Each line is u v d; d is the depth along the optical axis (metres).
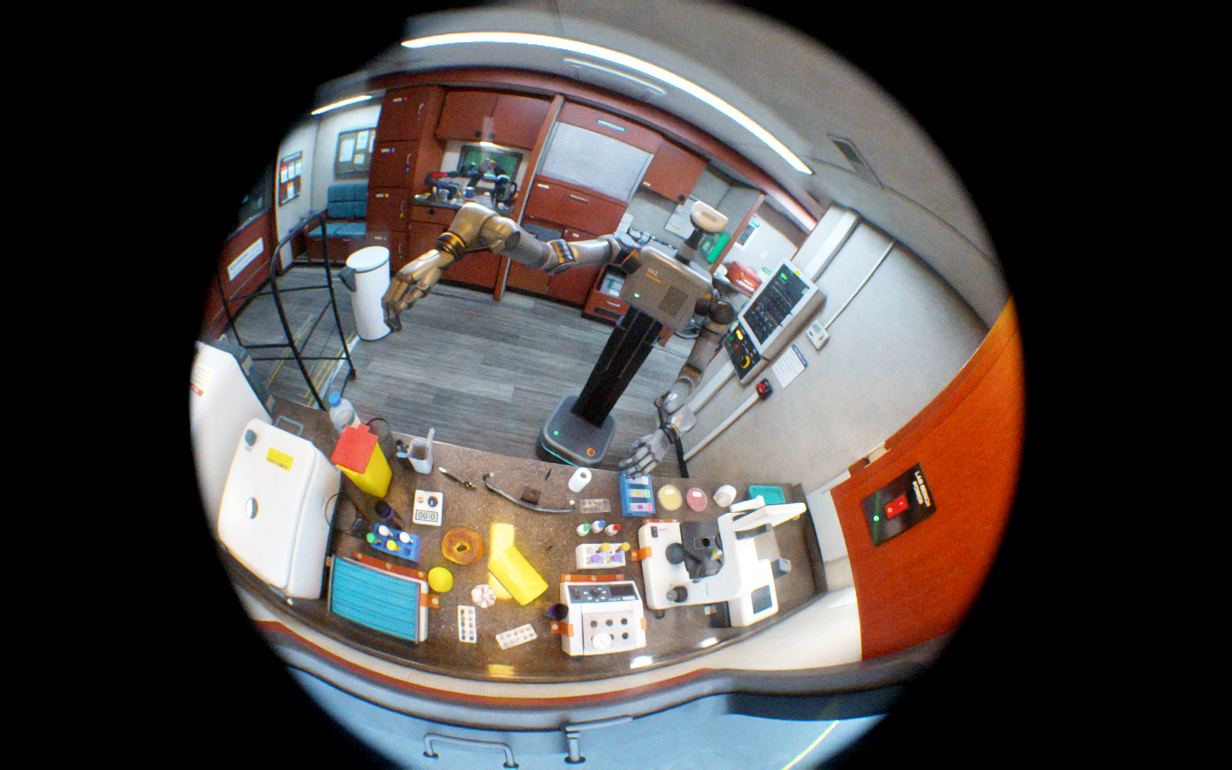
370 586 0.352
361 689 0.134
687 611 0.682
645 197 2.374
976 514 0.094
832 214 1.059
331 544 0.406
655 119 1.308
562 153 1.695
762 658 0.390
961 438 0.146
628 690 0.358
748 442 1.600
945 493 0.155
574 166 1.803
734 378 1.827
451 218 1.877
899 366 0.753
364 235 1.791
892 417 0.770
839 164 0.562
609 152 1.715
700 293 0.912
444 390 1.798
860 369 0.957
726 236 2.185
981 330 0.319
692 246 0.855
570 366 2.432
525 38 0.392
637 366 1.437
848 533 0.291
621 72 0.708
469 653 0.423
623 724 0.254
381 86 0.564
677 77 0.590
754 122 0.716
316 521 0.350
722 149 1.461
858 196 0.684
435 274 0.378
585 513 0.779
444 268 0.398
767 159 1.192
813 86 0.227
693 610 0.689
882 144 0.236
